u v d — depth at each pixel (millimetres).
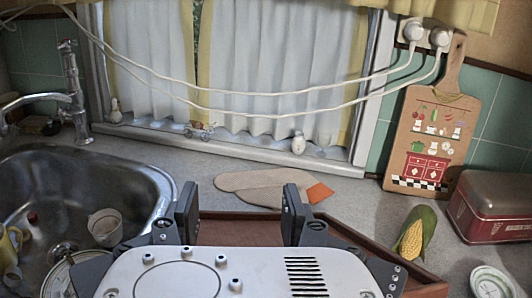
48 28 680
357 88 674
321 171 725
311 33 633
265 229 497
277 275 101
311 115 744
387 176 671
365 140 680
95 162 685
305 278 100
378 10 559
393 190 682
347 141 749
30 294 524
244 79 729
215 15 647
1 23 601
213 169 706
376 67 599
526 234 546
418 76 598
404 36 546
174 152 748
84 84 745
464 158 623
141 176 662
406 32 531
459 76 579
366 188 693
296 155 737
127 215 729
